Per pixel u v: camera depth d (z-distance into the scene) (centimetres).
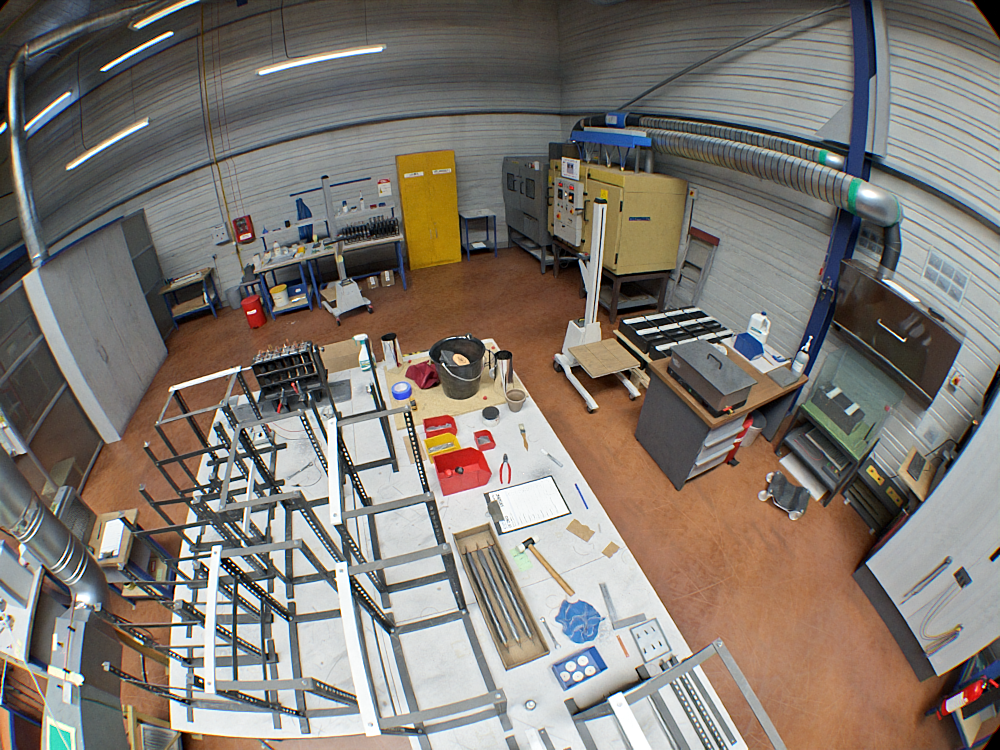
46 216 303.6
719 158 267.8
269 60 372.5
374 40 411.8
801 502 216.4
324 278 624.0
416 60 453.7
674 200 371.4
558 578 129.6
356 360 344.3
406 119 511.9
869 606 142.1
